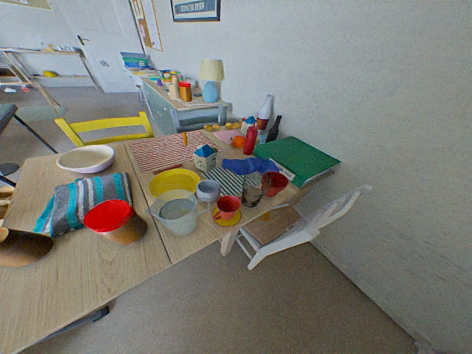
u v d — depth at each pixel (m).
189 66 1.598
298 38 0.683
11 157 1.548
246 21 0.855
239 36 0.934
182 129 1.057
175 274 0.926
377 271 0.836
